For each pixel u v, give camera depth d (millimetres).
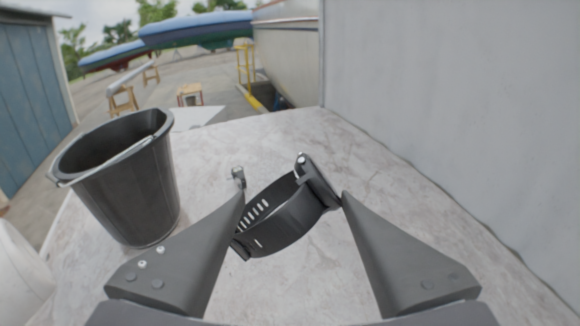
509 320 251
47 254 392
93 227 513
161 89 6204
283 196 193
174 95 5279
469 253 423
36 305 156
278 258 475
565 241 242
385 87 787
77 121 4443
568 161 239
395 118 774
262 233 117
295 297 395
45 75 2807
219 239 91
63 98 3614
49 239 442
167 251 75
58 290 316
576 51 172
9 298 118
